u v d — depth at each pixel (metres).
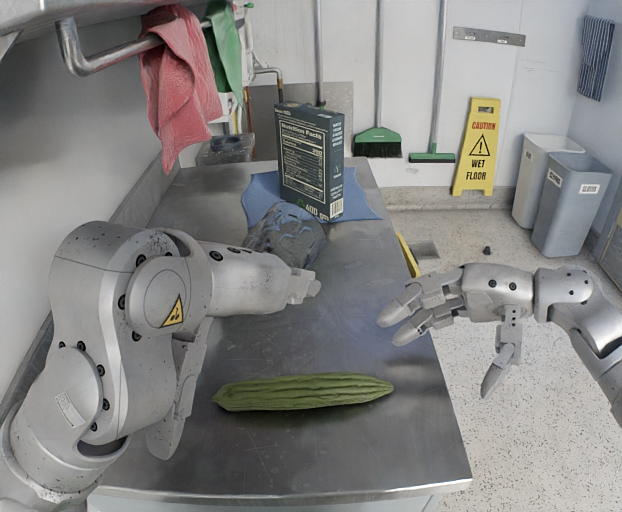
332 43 1.890
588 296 0.321
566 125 2.150
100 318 0.143
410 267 1.501
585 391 1.359
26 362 0.361
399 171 2.370
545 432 1.247
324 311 0.530
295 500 0.340
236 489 0.341
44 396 0.149
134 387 0.154
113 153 0.616
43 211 0.425
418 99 2.087
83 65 0.187
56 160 0.449
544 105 2.079
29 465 0.155
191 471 0.355
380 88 1.991
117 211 0.615
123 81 0.636
